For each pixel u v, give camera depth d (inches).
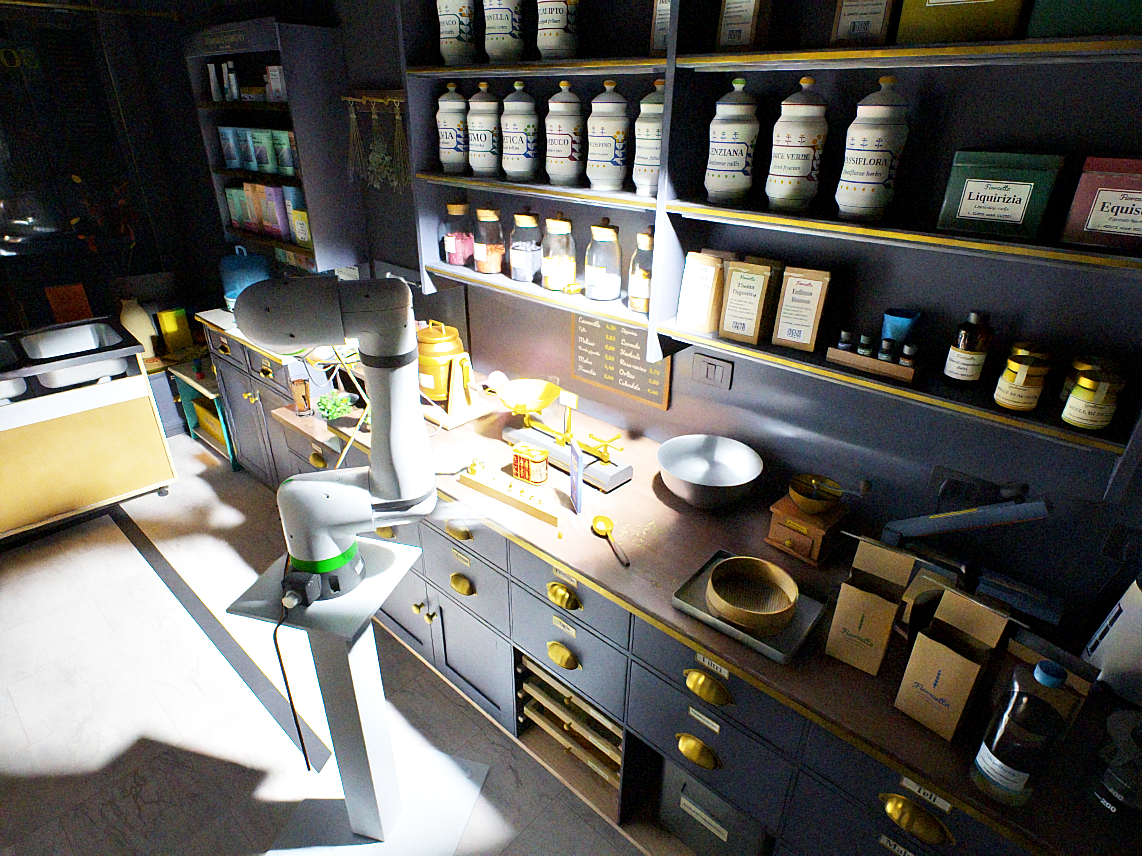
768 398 64.14
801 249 57.21
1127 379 44.91
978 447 52.64
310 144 92.98
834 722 42.05
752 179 55.18
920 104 47.75
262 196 107.71
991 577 50.56
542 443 70.83
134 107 146.11
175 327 150.16
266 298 42.16
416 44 72.83
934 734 40.98
